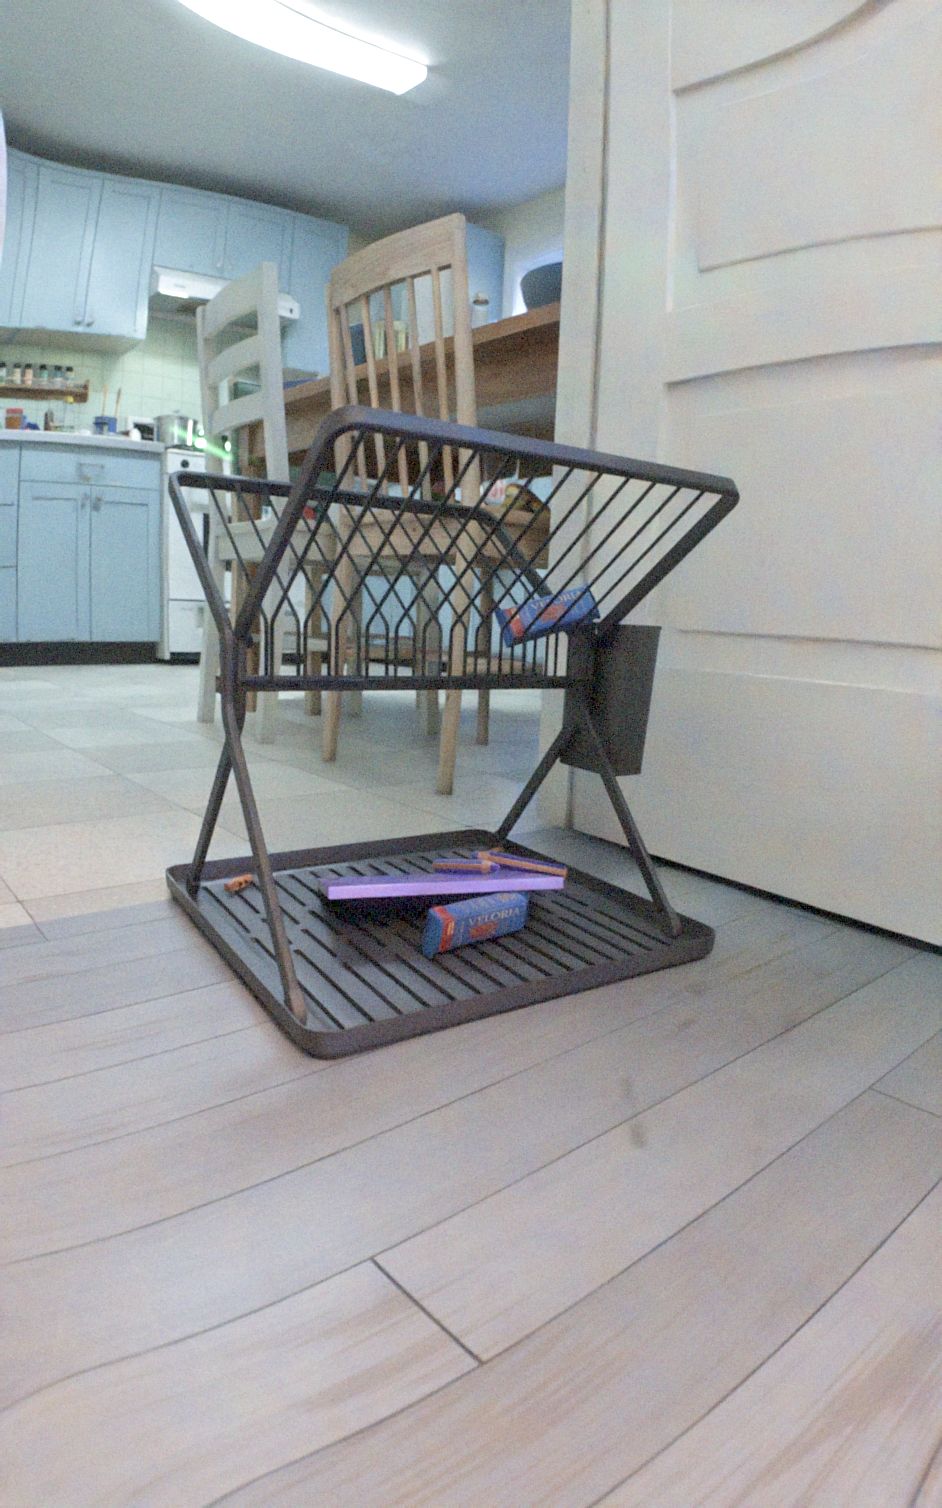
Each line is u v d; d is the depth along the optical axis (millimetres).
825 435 901
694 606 1049
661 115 1009
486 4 2571
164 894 915
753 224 939
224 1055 598
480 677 880
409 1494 281
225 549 2102
